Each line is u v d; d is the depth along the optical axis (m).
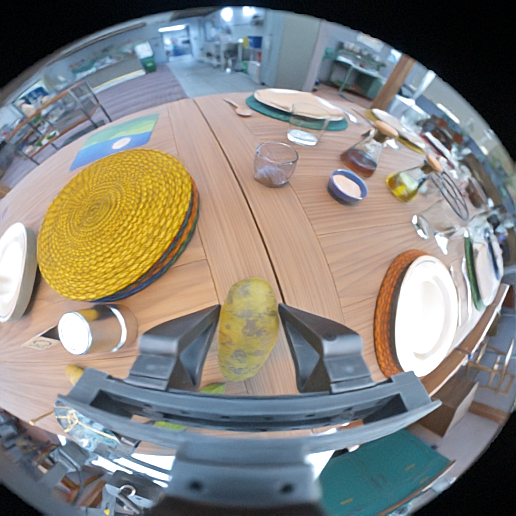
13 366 0.241
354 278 0.243
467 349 0.196
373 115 0.300
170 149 0.282
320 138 0.279
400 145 0.282
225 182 0.266
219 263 0.251
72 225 0.215
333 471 0.579
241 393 0.230
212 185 0.266
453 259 0.237
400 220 0.251
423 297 0.219
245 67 1.181
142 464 0.121
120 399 0.057
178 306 0.247
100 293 0.201
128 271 0.202
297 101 0.281
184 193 0.212
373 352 0.228
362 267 0.244
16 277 0.226
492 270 0.214
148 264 0.203
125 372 0.238
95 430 0.213
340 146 0.275
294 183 0.263
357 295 0.240
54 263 0.211
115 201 0.216
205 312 0.117
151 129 0.295
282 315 0.129
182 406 0.051
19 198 0.303
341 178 0.240
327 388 0.055
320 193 0.260
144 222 0.209
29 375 0.238
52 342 0.234
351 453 0.687
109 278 0.204
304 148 0.274
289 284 0.245
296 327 0.098
